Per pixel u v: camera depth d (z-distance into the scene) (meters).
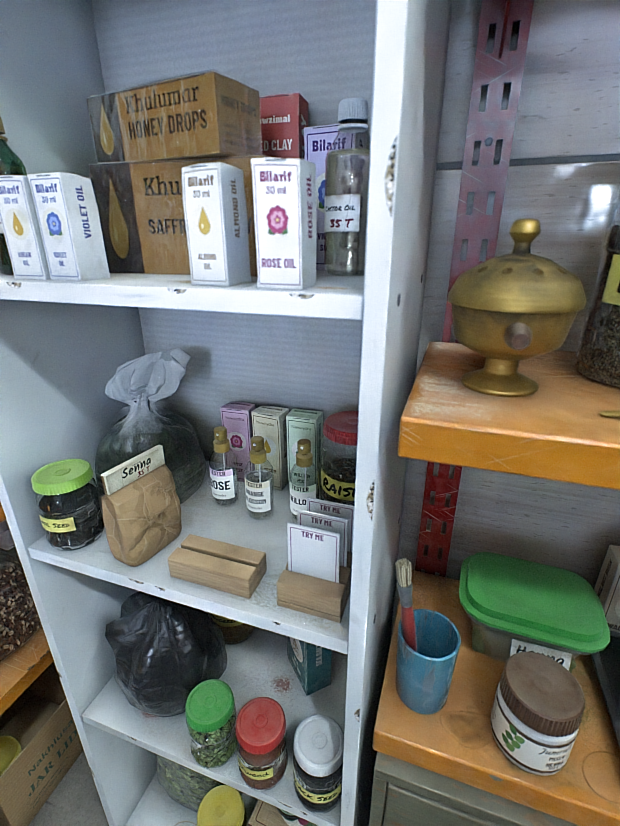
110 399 0.691
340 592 0.461
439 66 0.417
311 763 0.556
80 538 0.571
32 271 0.421
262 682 0.765
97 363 0.657
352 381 0.645
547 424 0.316
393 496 0.518
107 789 0.805
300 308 0.327
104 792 0.798
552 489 0.613
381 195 0.277
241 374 0.706
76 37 0.557
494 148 0.465
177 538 0.596
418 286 0.490
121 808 0.854
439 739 0.467
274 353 0.671
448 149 0.506
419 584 0.673
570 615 0.502
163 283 0.388
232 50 0.536
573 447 0.295
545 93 0.459
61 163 0.559
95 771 0.774
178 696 0.674
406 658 0.472
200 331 0.701
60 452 0.613
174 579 0.525
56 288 0.399
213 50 0.543
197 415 0.768
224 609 0.489
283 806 0.606
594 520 0.609
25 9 0.493
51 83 0.533
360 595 0.409
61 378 0.599
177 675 0.671
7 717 1.124
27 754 0.910
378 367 0.321
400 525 0.697
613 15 0.421
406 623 0.478
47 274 0.421
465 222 0.499
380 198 0.278
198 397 0.752
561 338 0.343
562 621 0.489
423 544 0.681
